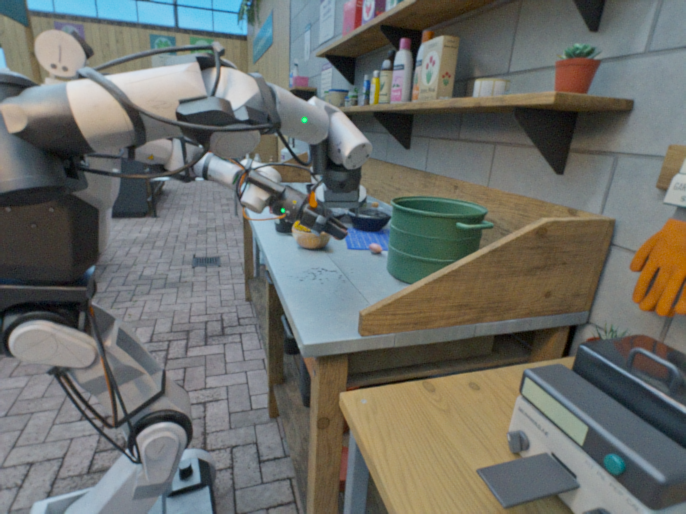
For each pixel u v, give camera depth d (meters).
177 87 0.518
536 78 1.146
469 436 0.675
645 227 0.878
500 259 0.854
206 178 1.108
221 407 1.868
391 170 2.000
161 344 2.351
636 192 0.892
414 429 0.684
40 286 0.722
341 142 0.745
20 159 0.481
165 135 0.553
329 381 0.852
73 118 0.492
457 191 1.472
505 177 1.287
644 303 0.784
